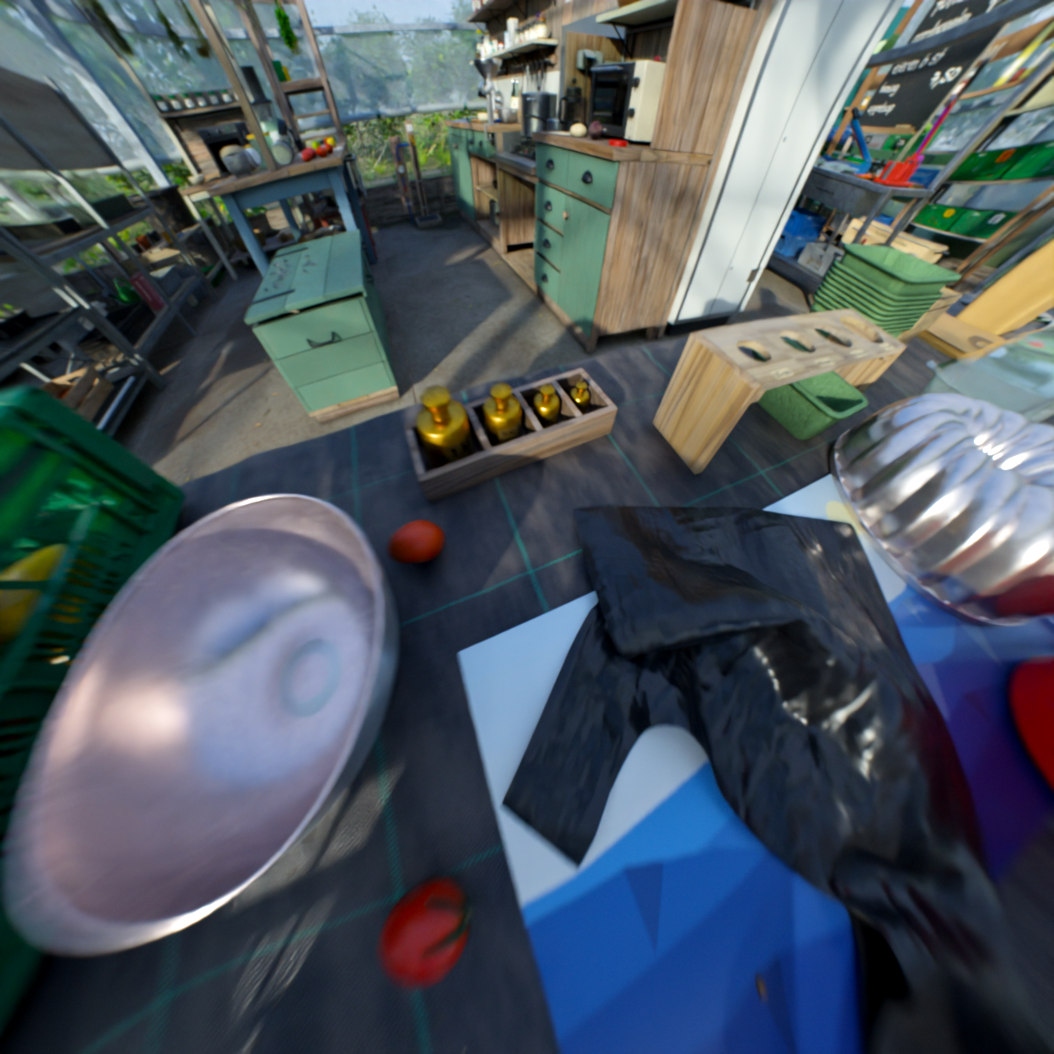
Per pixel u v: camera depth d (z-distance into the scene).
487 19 2.221
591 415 0.304
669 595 0.196
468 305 2.171
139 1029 0.122
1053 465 0.201
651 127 1.085
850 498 0.283
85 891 0.096
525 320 2.032
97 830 0.113
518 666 0.215
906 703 0.152
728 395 0.240
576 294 1.676
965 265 2.606
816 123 1.097
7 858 0.130
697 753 0.184
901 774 0.147
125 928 0.087
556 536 0.272
